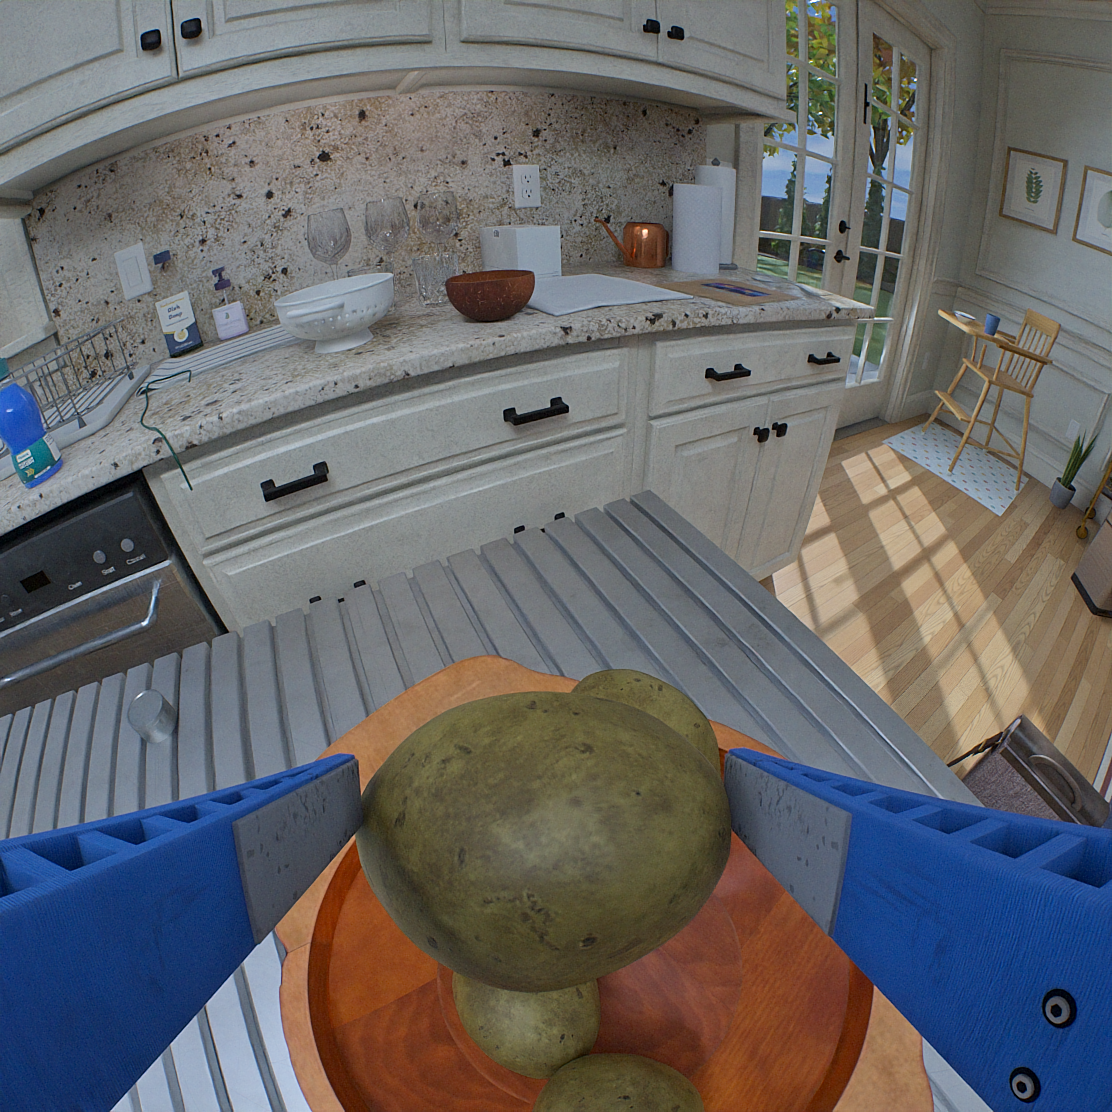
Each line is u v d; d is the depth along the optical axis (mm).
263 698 398
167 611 598
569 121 941
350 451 631
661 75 682
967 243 1922
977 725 1031
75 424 594
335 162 800
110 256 668
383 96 745
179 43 344
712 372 821
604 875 67
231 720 378
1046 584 1408
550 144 966
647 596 490
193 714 380
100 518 479
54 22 208
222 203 738
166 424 507
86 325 717
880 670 1234
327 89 657
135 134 507
